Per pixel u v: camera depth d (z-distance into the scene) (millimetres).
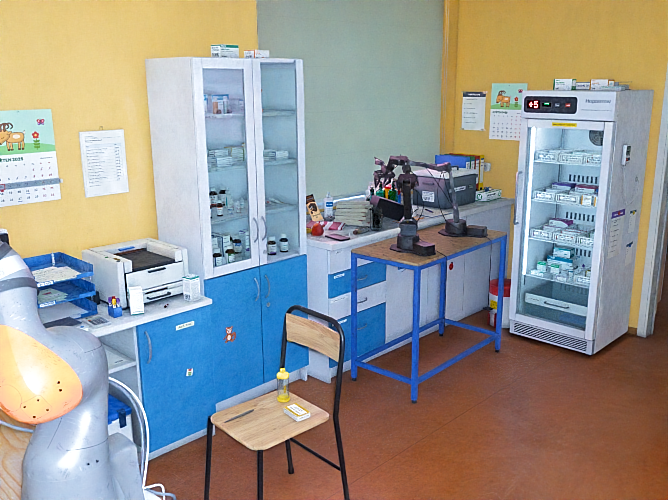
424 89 5026
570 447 3266
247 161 3389
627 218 4311
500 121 5117
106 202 3350
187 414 3226
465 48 5215
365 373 4103
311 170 4316
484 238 4052
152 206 3542
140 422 1604
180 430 3212
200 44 3585
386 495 2898
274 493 2917
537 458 3173
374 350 4112
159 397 3091
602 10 4445
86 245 3312
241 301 3515
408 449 3257
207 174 3223
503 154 5156
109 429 2999
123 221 3435
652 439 3334
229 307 3464
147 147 3462
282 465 3128
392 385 3940
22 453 1752
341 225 4142
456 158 5068
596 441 3319
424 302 4517
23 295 1304
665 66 4241
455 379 4014
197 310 3163
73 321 2805
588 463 3130
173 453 3235
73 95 3138
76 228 3260
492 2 4984
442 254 3669
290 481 3003
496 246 5089
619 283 4406
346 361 4123
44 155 3085
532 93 4203
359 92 4520
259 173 3456
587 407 3663
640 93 4111
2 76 2901
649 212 4476
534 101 4203
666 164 4348
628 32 4357
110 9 3196
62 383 1270
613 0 4385
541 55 4796
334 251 3780
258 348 3661
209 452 2701
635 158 4234
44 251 3165
